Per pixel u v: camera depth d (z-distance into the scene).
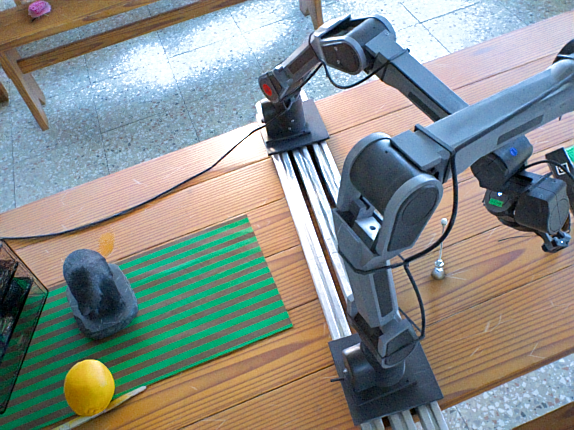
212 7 2.611
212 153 1.267
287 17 2.925
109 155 2.444
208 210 1.162
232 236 1.108
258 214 1.137
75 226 1.185
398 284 0.992
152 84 2.723
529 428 1.089
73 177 2.387
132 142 2.477
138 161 2.394
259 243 1.091
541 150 1.140
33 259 1.144
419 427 1.557
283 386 0.905
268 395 0.898
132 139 2.490
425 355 0.866
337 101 1.319
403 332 0.702
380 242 0.545
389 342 0.699
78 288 0.942
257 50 2.779
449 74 1.324
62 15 2.344
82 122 2.613
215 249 1.093
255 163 1.229
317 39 0.915
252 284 1.031
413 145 0.536
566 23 1.383
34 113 2.543
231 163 1.239
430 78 0.837
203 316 1.003
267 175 1.201
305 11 2.861
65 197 1.244
